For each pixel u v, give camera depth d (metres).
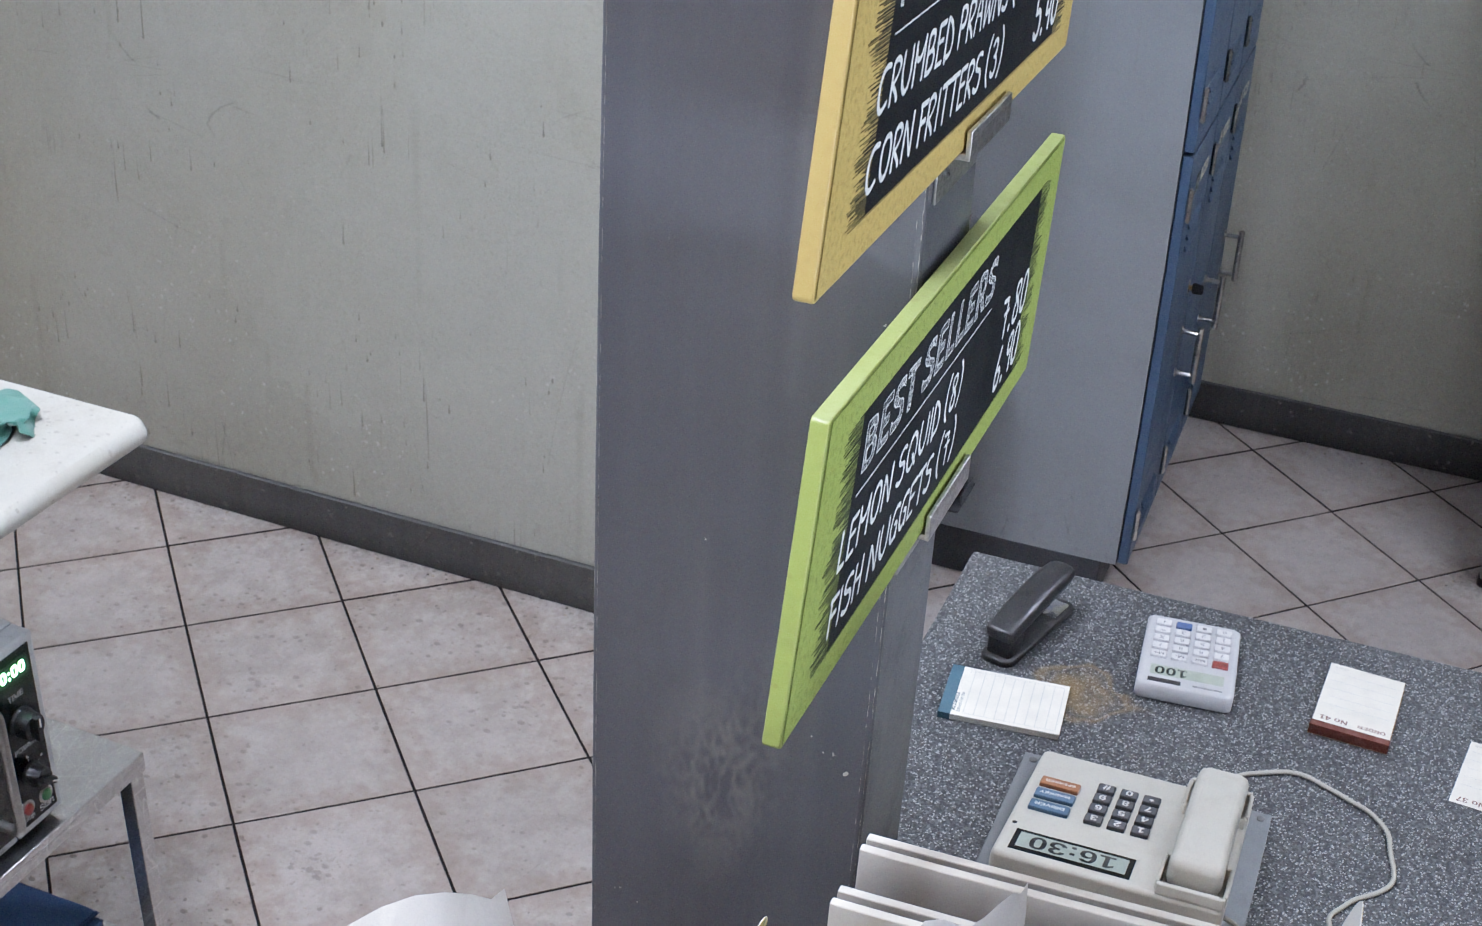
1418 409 4.110
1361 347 4.103
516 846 2.872
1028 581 1.886
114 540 3.631
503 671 3.298
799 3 0.873
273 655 3.305
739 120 0.913
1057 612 1.922
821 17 0.872
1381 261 3.999
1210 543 3.808
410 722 3.148
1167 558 3.746
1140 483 3.431
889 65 0.735
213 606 3.438
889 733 1.093
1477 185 3.838
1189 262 3.408
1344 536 3.856
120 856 2.791
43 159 3.563
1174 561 3.737
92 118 3.466
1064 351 3.373
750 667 1.060
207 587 3.495
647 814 1.143
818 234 0.701
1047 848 1.496
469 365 3.358
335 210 3.328
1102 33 3.086
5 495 1.986
